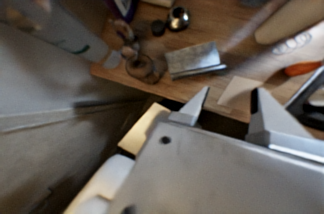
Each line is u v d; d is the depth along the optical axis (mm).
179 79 244
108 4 192
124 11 214
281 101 236
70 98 284
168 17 217
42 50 183
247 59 229
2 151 208
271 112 52
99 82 354
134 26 250
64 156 391
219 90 252
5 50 148
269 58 222
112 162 212
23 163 260
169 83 267
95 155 670
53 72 216
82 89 305
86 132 441
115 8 200
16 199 297
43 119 236
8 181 249
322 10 131
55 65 213
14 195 284
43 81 208
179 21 212
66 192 566
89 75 302
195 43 238
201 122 1178
